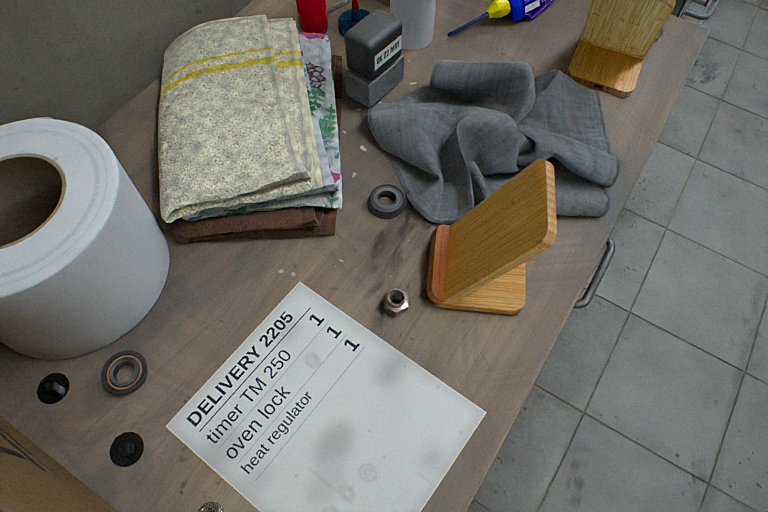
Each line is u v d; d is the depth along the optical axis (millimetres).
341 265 453
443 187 490
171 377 405
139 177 501
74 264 339
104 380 396
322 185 445
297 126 475
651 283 1408
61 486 317
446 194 486
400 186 494
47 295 340
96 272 359
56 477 330
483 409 392
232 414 390
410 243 464
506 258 365
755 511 1129
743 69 1825
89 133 389
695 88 1775
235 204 440
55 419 389
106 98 541
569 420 1231
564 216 477
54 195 418
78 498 317
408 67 574
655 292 1394
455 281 416
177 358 413
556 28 607
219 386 400
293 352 414
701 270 1427
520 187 378
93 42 498
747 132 1677
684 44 595
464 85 517
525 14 601
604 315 1363
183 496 363
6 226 409
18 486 261
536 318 428
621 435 1217
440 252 439
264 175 438
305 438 381
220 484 367
